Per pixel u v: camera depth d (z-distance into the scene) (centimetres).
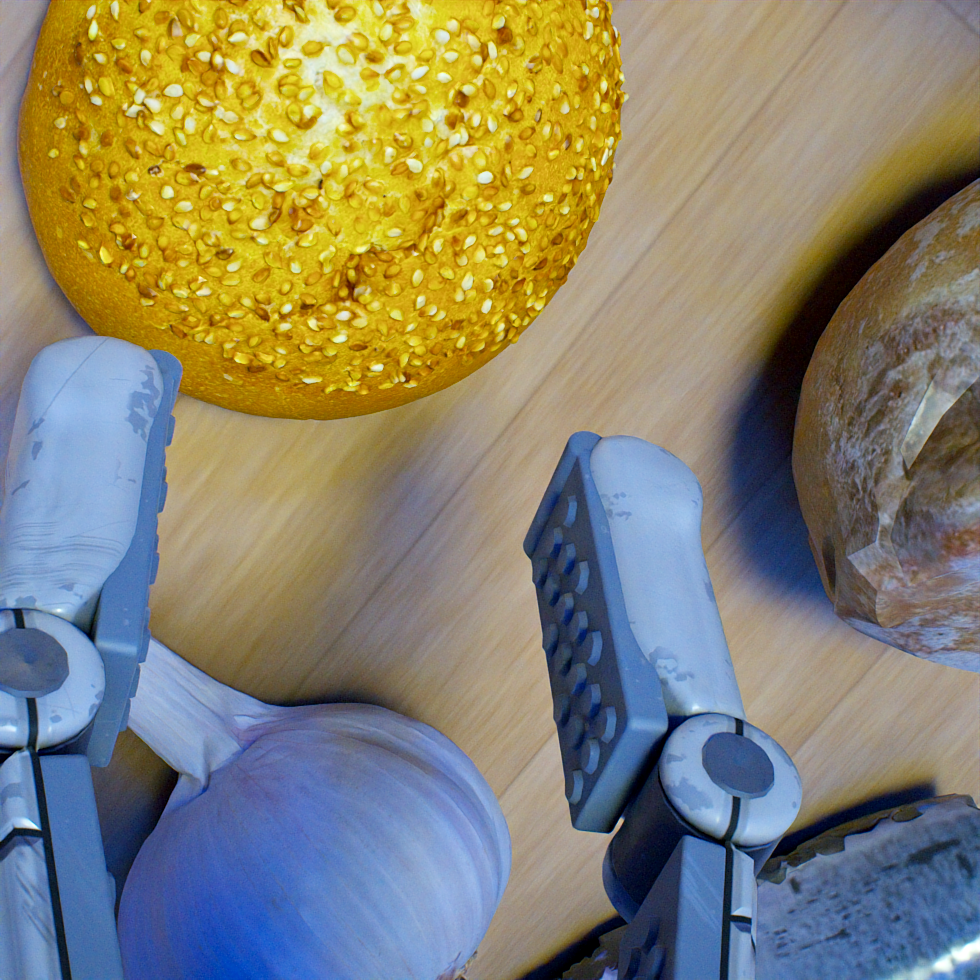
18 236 23.8
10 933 12.6
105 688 14.7
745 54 25.8
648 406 28.1
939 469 23.0
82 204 21.2
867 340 24.4
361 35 20.3
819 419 25.0
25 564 14.7
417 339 22.3
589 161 22.5
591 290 26.8
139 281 21.5
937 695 33.0
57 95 21.1
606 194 26.2
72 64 20.9
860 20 26.2
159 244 21.0
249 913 24.4
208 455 26.1
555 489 18.2
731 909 14.3
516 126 21.4
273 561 27.3
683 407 28.3
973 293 23.3
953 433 23.2
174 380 16.9
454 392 26.9
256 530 27.0
